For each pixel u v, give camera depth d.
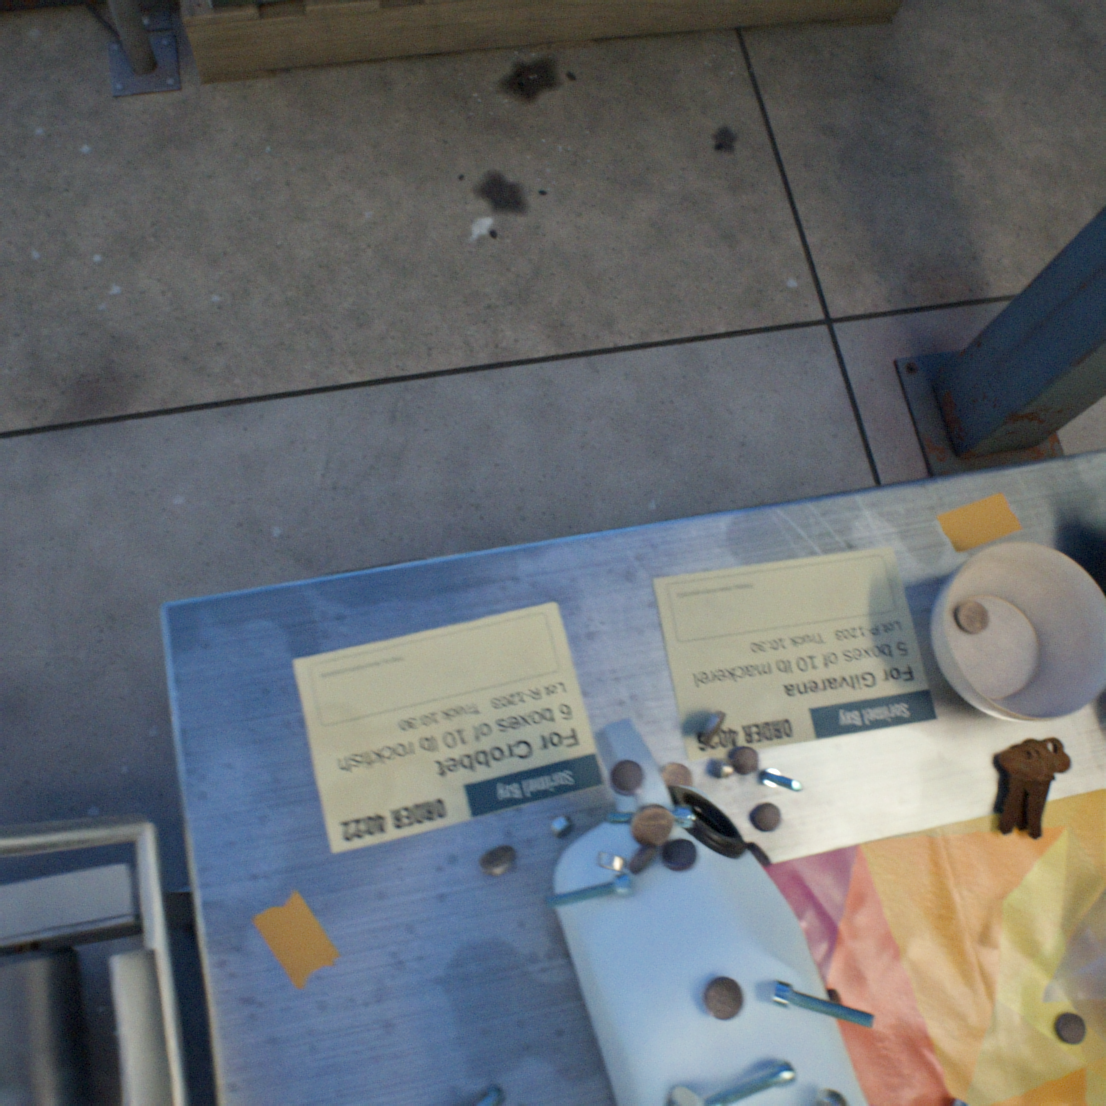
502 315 1.631
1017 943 0.564
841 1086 0.394
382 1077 0.518
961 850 0.576
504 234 1.672
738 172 1.749
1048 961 0.563
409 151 1.699
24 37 1.692
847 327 1.685
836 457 1.618
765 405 1.631
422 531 1.521
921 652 0.608
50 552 1.460
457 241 1.660
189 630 0.571
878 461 1.623
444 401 1.581
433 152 1.702
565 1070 0.527
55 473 1.493
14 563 1.451
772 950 0.412
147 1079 0.458
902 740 0.592
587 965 0.451
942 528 0.631
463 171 1.698
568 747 0.572
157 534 1.482
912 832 0.578
